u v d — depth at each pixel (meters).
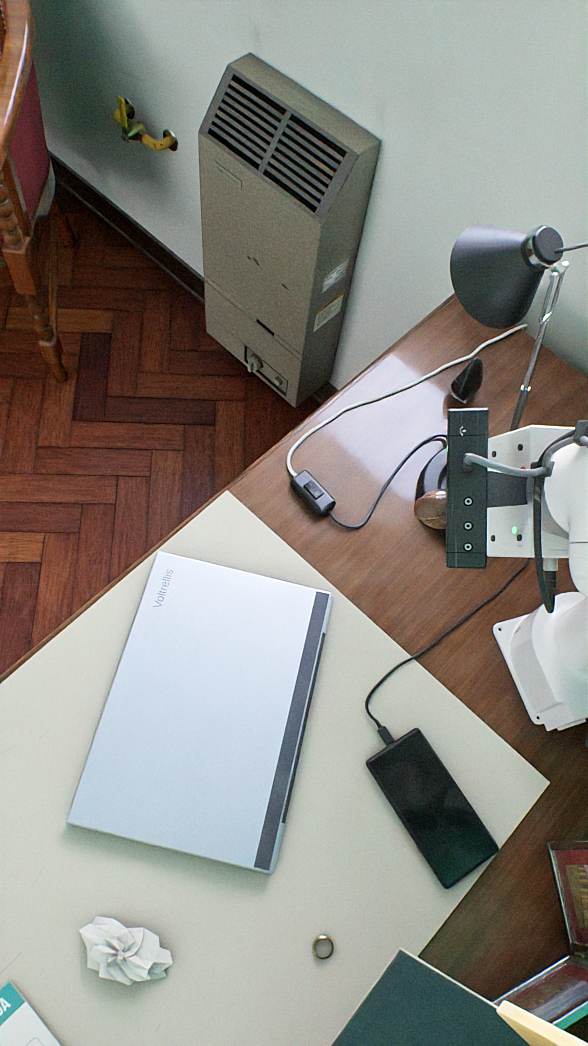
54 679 0.835
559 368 1.085
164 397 1.866
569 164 0.997
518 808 0.821
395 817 0.806
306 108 1.218
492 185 1.112
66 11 1.571
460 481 0.554
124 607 0.877
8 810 0.775
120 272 2.018
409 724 0.849
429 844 0.787
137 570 0.897
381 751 0.824
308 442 0.997
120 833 0.761
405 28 1.030
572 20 0.864
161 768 0.790
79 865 0.760
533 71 0.941
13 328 1.912
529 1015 0.299
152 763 0.792
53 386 1.850
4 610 1.606
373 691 0.857
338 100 1.212
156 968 0.718
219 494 0.964
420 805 0.802
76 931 0.734
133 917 0.744
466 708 0.862
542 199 1.066
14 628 1.592
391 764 0.817
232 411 1.866
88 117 1.807
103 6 1.471
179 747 0.801
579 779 0.843
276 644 0.857
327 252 1.332
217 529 0.929
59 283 1.985
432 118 1.106
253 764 0.800
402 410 1.031
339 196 1.225
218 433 1.836
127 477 1.764
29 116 1.407
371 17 1.057
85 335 1.922
